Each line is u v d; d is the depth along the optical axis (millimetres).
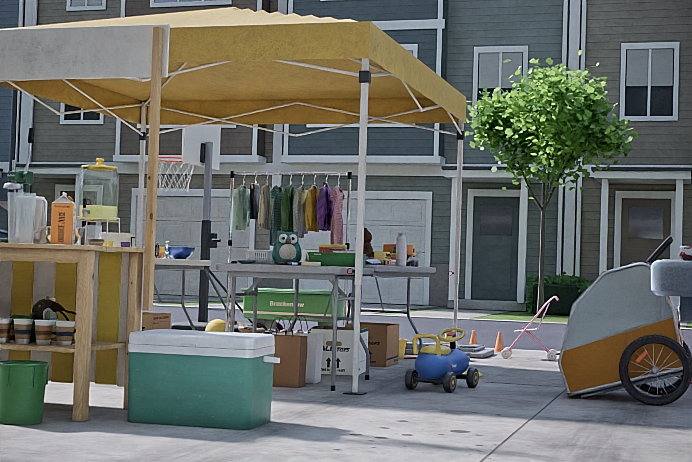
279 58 6770
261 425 5166
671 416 5992
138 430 4894
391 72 7082
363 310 9018
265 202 9641
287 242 7033
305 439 4791
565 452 4666
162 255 9516
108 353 5675
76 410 5110
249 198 9860
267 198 9742
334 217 9422
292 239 7030
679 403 6625
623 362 6523
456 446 4732
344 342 7702
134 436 4723
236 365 5012
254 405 5061
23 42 5881
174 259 8882
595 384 6654
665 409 6301
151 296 5596
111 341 5673
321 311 10067
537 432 5226
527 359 9628
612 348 6634
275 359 5288
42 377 4990
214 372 5036
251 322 10918
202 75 9523
